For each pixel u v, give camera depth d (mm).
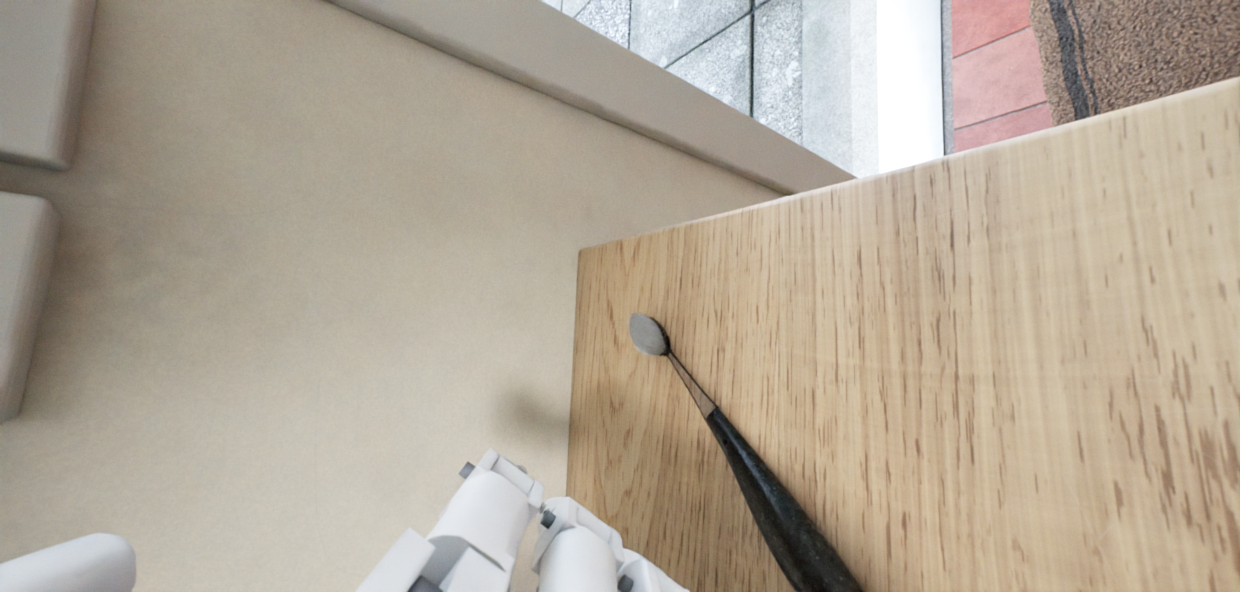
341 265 254
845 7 1121
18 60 178
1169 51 709
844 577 161
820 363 187
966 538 144
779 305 206
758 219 220
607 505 288
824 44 1155
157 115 214
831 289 187
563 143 351
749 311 218
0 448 184
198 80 223
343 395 250
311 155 248
